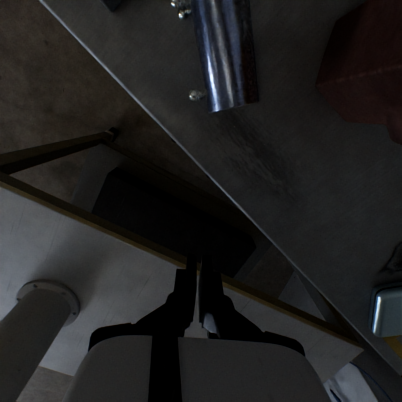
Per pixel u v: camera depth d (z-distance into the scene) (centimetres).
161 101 20.7
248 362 9.2
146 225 90.5
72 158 112.1
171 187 95.0
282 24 18.5
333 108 20.8
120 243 42.0
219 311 12.5
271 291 144.8
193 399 7.7
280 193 24.1
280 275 139.9
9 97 101.7
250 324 12.5
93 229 40.9
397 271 28.1
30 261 43.5
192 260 16.1
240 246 94.4
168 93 20.4
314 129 21.6
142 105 20.8
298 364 9.4
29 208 39.3
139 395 7.7
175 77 19.9
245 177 23.4
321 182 23.6
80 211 43.3
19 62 96.6
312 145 22.2
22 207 39.2
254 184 23.7
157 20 18.4
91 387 7.9
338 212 25.0
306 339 52.0
